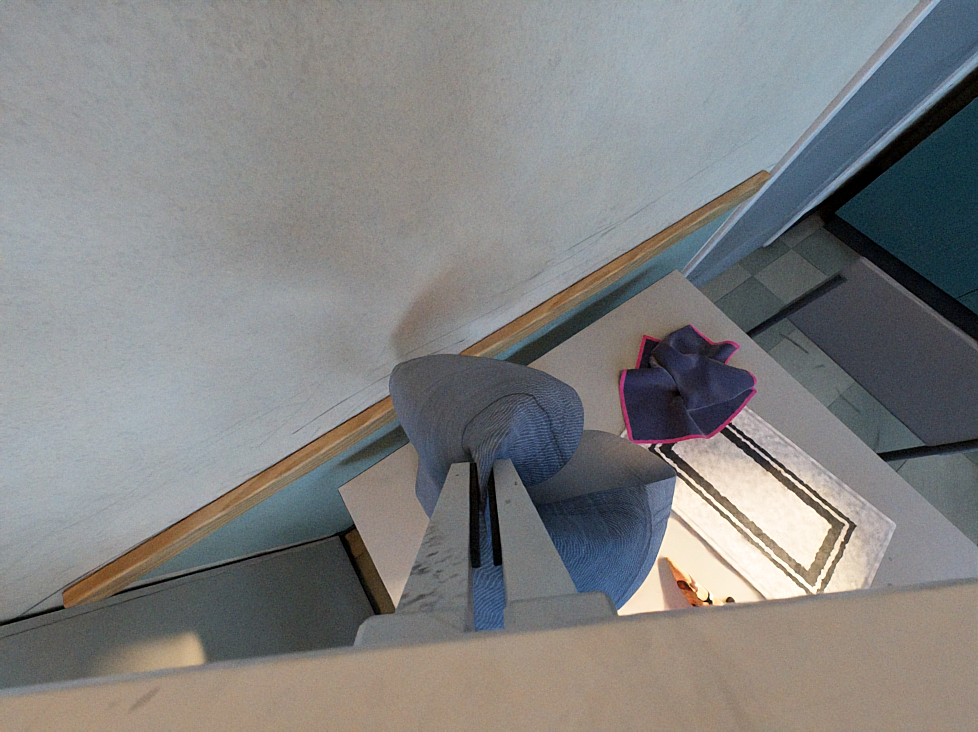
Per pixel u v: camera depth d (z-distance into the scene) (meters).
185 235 0.161
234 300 0.203
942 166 1.269
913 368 0.622
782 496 0.500
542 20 0.179
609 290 0.642
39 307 0.150
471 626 0.051
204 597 0.539
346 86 0.151
